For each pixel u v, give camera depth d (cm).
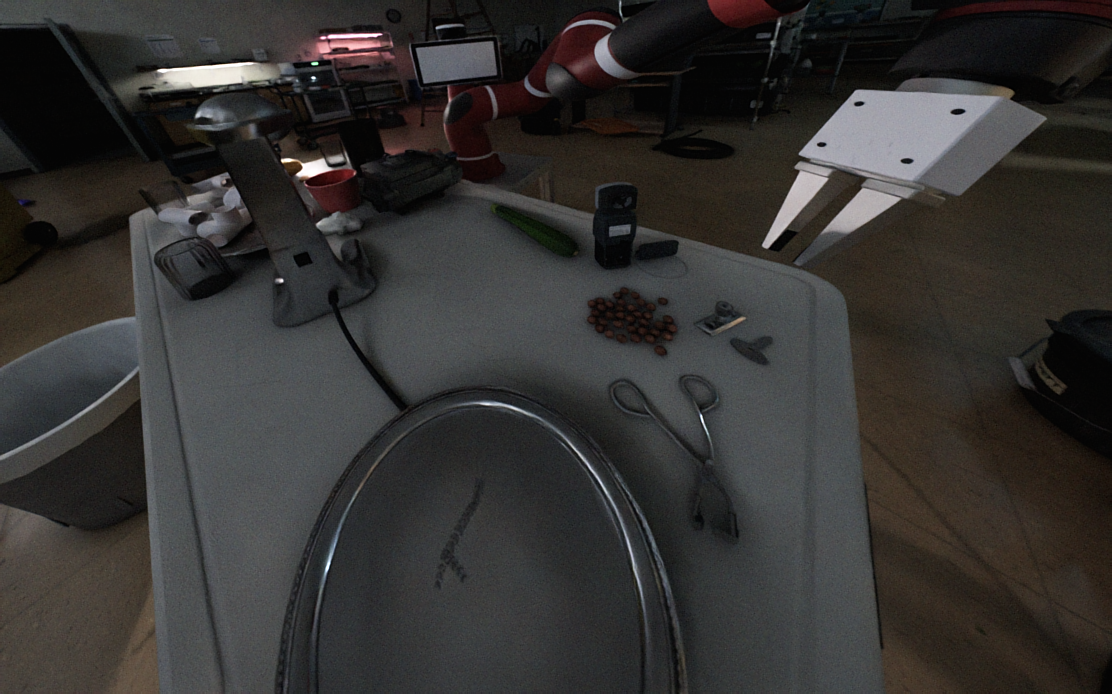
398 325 38.5
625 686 14.4
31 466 54.2
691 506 21.5
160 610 19.4
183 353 37.5
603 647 15.4
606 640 15.6
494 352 33.8
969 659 45.6
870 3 618.6
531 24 976.3
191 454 27.3
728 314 33.3
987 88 23.5
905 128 25.5
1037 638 46.6
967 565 53.3
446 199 70.9
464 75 96.6
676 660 14.7
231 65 494.7
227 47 486.5
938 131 23.9
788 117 314.3
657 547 19.9
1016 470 63.5
